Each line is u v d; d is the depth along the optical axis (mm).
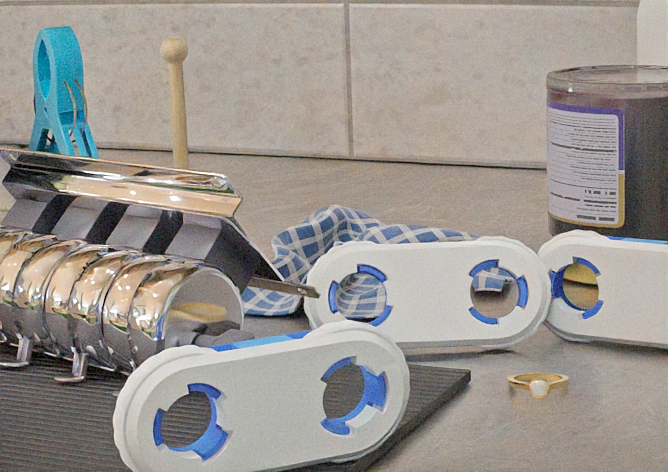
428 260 625
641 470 495
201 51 1094
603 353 619
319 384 486
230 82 1089
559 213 725
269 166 1049
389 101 1042
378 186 969
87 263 588
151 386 463
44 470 499
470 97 1017
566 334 634
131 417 463
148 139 1126
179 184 587
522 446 521
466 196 930
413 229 739
